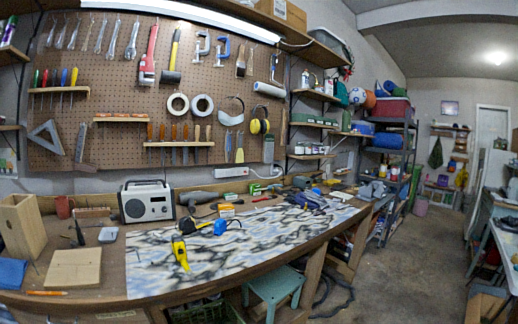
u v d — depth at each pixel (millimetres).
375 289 1256
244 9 789
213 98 999
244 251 593
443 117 3189
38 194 463
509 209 731
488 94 2152
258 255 576
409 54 2653
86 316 221
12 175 340
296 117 1373
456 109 2884
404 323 800
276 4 886
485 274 855
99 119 610
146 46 723
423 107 3587
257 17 867
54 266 243
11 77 269
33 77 364
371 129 1920
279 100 1292
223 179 1157
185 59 863
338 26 1736
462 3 847
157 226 672
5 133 295
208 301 916
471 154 2648
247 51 1081
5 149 300
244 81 1103
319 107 1650
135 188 680
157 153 851
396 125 2588
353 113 2072
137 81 734
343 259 1735
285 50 1304
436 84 3229
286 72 1267
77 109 565
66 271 257
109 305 256
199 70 922
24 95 361
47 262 246
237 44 1031
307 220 860
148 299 325
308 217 894
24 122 385
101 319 250
